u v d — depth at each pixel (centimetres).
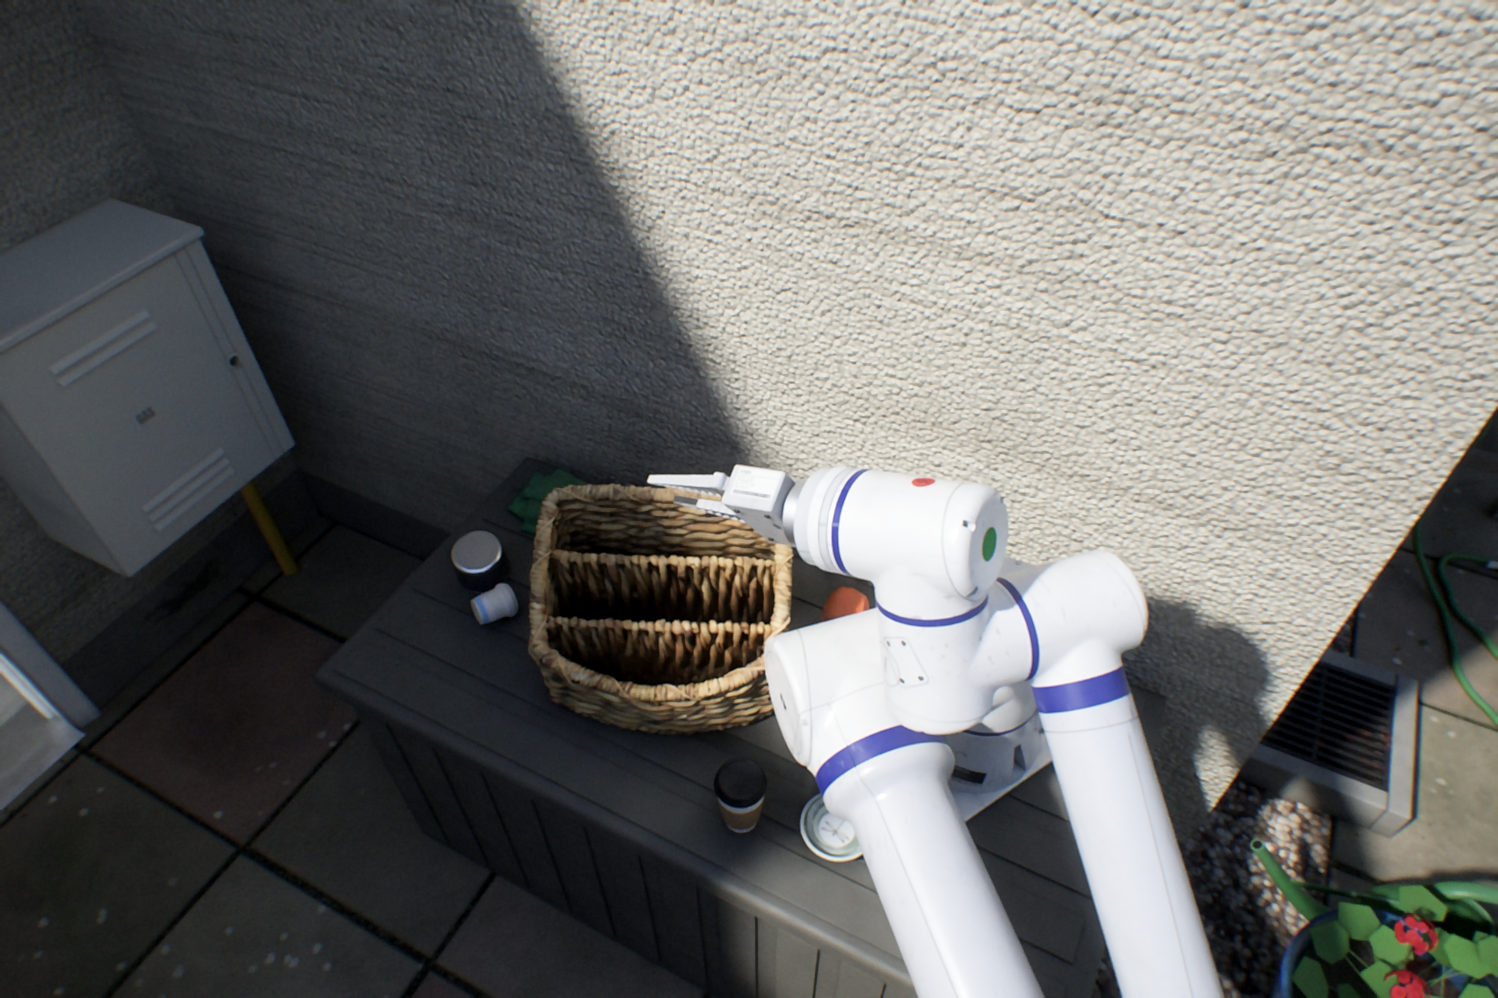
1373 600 222.8
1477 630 214.8
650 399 156.4
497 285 155.8
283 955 171.2
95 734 202.9
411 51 132.3
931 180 108.8
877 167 110.9
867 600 145.7
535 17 119.4
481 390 177.1
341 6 133.0
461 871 181.4
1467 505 243.4
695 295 137.0
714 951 147.6
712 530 138.5
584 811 129.5
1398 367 98.1
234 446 188.1
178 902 178.0
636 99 120.2
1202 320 104.6
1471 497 245.3
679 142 121.4
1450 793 189.6
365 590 229.0
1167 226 99.8
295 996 166.4
